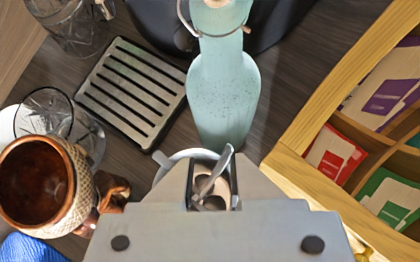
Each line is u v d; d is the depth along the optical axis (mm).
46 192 280
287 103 340
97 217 271
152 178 396
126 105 395
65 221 228
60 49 421
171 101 361
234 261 78
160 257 83
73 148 228
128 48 371
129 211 114
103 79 402
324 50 324
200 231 87
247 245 80
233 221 87
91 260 88
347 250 73
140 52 367
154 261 83
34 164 262
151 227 92
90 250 90
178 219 92
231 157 135
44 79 432
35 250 450
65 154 214
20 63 1286
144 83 369
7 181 250
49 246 445
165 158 289
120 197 372
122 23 391
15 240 458
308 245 74
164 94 363
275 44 337
